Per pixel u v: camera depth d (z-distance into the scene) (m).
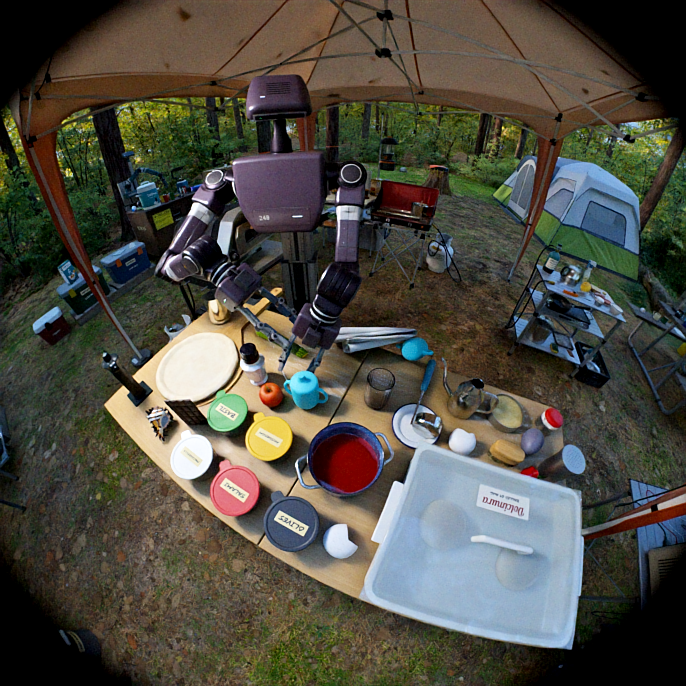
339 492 0.396
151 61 0.785
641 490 0.501
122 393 0.608
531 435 0.475
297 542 0.347
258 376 0.615
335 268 0.442
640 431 1.201
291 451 0.525
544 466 0.438
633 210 2.935
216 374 0.660
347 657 0.595
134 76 0.840
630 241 3.199
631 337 1.949
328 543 0.360
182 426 0.552
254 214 0.720
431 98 1.830
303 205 0.699
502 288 2.655
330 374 0.683
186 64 0.977
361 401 0.621
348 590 0.322
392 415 0.591
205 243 0.459
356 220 0.695
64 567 0.646
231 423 0.510
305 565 0.355
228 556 0.905
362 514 0.427
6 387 1.433
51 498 0.893
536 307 1.556
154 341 1.967
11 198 2.704
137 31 0.530
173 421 0.545
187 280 1.488
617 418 1.325
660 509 0.305
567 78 0.772
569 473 0.365
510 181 6.673
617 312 1.150
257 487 0.414
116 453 1.210
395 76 1.663
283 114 0.512
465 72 1.323
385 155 2.102
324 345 0.528
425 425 0.505
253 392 0.636
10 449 1.025
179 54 0.843
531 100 1.351
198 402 0.601
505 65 1.083
